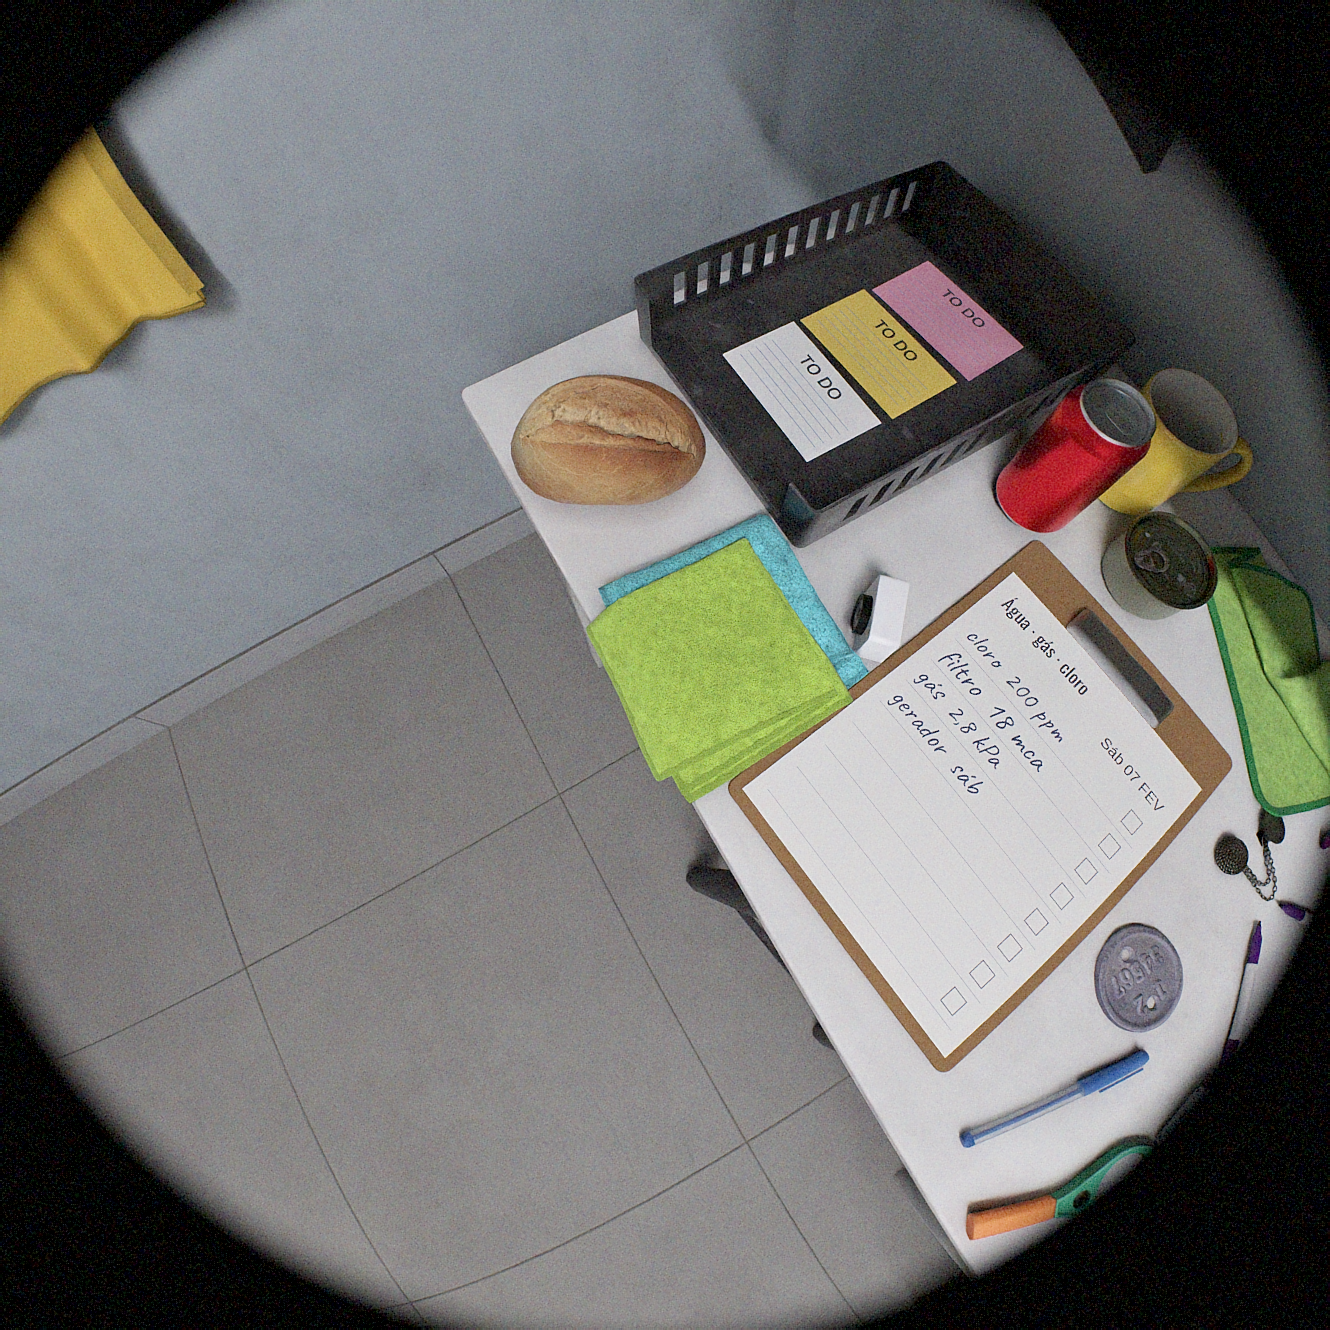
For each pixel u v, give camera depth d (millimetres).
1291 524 461
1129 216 468
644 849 1134
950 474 510
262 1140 970
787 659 436
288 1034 1035
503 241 751
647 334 540
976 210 553
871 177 705
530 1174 957
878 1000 384
